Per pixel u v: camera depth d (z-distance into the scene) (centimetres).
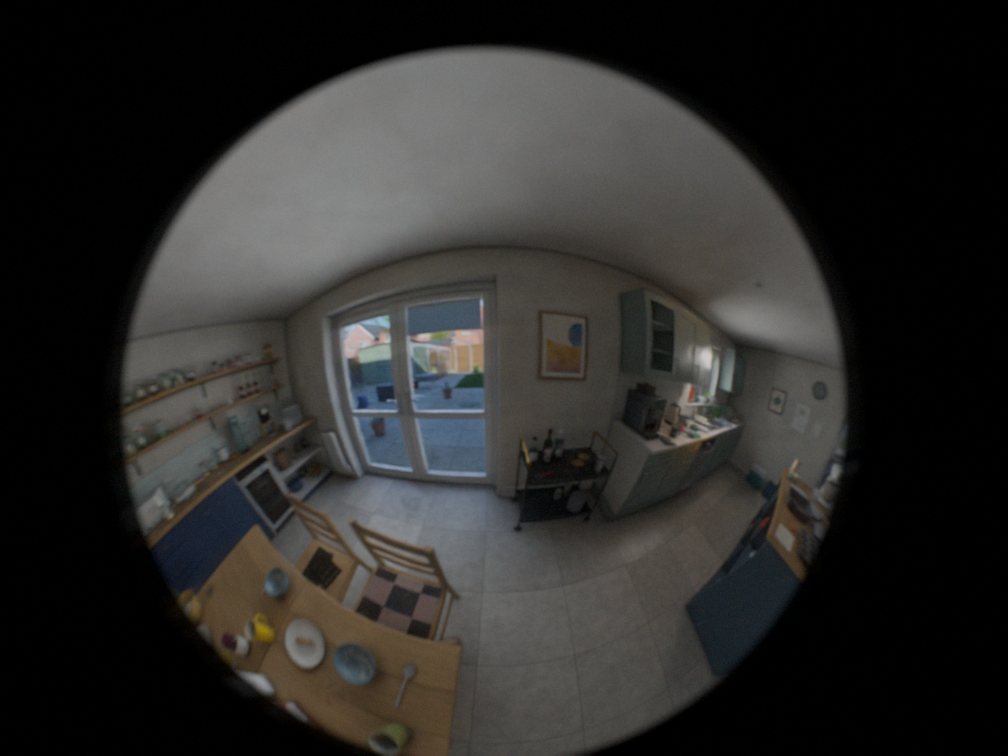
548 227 66.2
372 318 137.8
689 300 75.6
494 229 75.1
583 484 167.0
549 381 133.8
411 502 163.6
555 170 19.6
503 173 26.3
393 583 51.1
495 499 172.8
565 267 100.5
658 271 66.0
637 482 95.0
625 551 82.3
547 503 144.4
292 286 64.5
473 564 100.6
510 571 93.1
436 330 141.9
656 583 38.9
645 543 79.6
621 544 90.7
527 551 109.8
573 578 76.7
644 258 60.6
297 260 41.5
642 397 104.2
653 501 105.8
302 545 68.9
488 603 67.3
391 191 28.4
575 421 144.0
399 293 127.2
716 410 106.3
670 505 102.9
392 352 148.9
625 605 37.2
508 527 136.7
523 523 139.6
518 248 98.0
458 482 195.7
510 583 82.8
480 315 137.1
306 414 160.3
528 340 124.3
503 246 98.1
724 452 86.5
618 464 124.3
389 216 46.6
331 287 104.8
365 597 37.3
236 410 55.6
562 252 95.3
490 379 154.0
